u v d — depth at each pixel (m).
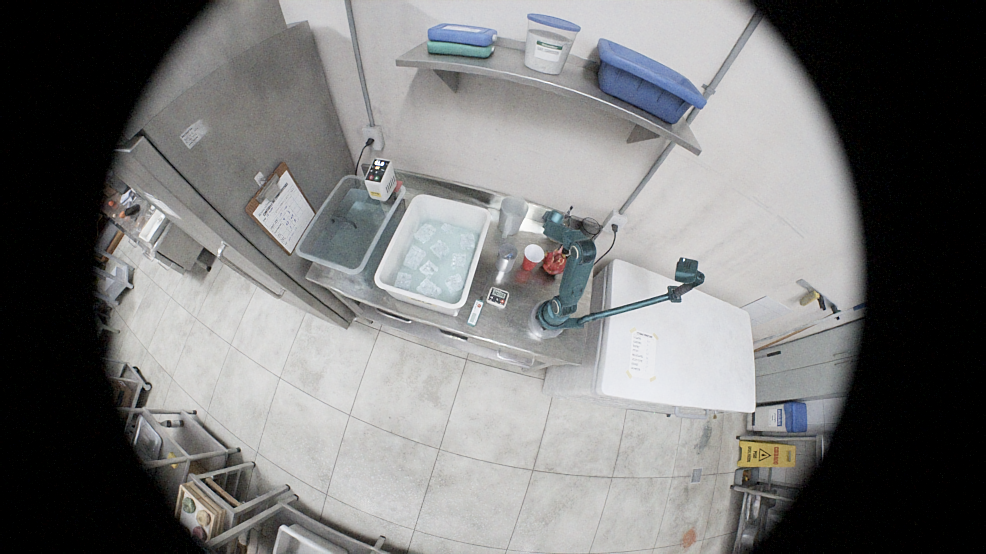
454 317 0.987
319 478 1.256
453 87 0.698
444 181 1.143
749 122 0.454
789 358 1.315
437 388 1.645
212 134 0.399
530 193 1.112
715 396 0.896
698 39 0.353
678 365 0.959
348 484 1.275
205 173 0.423
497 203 1.185
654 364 0.955
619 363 0.950
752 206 0.682
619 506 1.316
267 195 0.668
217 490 0.728
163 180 0.312
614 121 0.684
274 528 0.884
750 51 0.300
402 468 1.382
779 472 1.121
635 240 1.148
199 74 0.288
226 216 0.540
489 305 1.020
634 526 1.231
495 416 1.597
